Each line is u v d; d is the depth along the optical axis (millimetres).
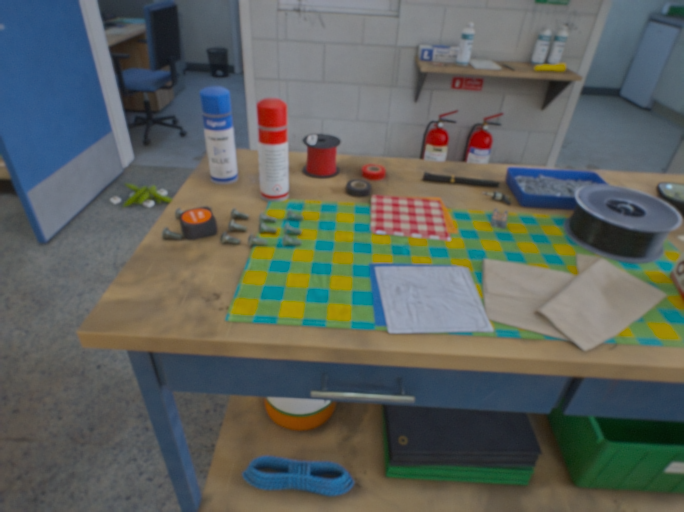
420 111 2802
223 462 1186
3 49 1970
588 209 898
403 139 2913
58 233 2428
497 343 690
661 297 800
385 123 2855
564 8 2447
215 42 5272
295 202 1028
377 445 1248
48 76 2268
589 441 1112
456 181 1142
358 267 831
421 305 747
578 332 702
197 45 5298
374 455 1223
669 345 703
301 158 1240
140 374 781
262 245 875
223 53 5341
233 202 1015
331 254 862
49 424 1494
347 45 2593
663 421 1349
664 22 4865
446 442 1113
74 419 1514
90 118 2651
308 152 1126
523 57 2600
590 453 1106
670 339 715
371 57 2627
